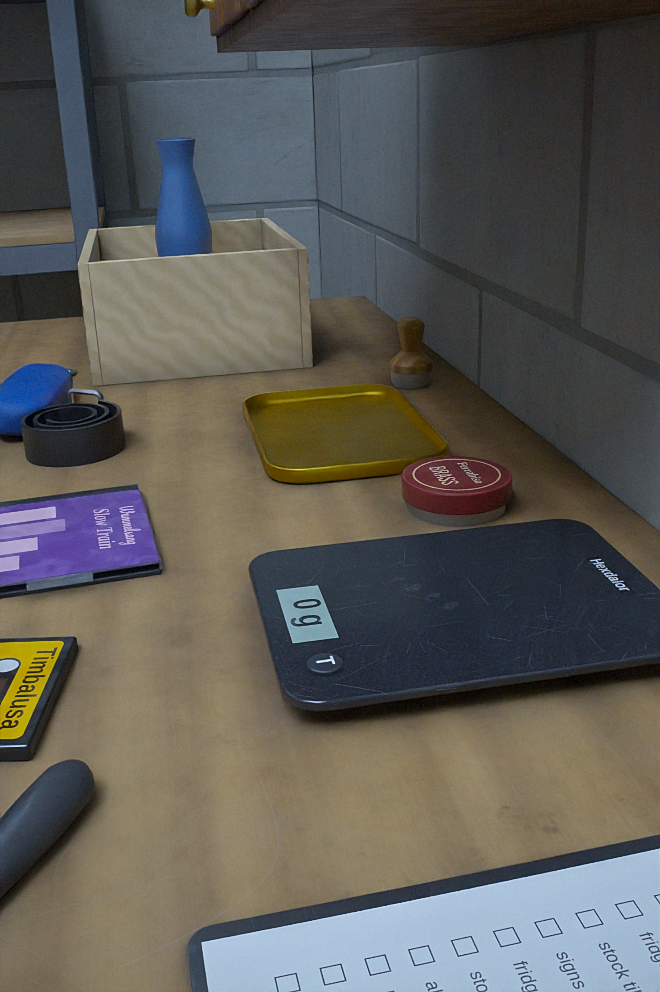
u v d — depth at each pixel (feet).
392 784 1.382
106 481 2.550
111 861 1.258
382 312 4.412
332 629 1.674
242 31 2.194
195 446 2.783
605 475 2.410
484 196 3.048
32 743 1.466
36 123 5.436
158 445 2.804
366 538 2.159
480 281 3.182
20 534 2.169
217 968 1.076
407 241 4.003
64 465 2.661
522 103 2.675
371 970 1.066
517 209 2.795
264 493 2.429
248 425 2.876
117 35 5.348
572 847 1.250
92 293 3.313
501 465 2.316
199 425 2.963
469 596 1.768
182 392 3.311
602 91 2.215
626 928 1.104
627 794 1.340
